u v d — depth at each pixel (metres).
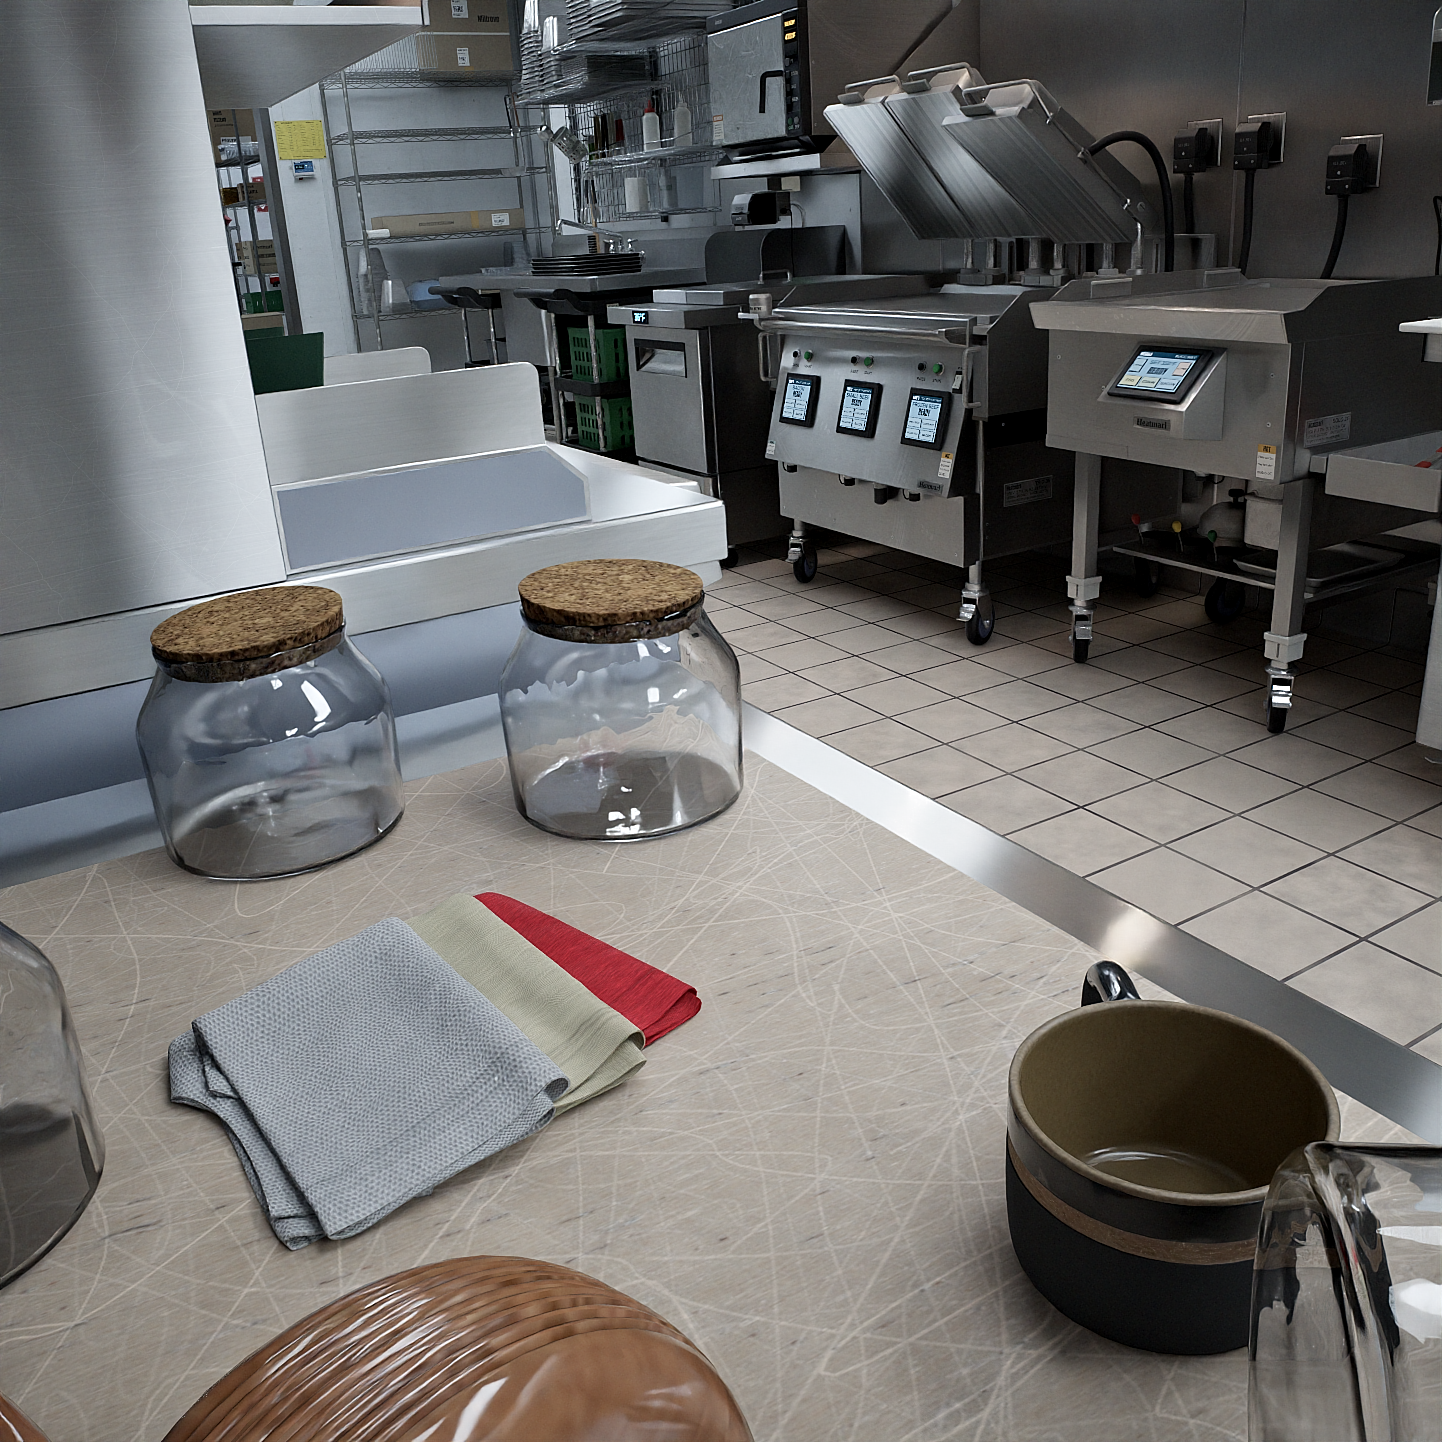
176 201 0.778
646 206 5.611
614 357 5.451
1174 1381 0.354
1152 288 3.074
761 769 0.774
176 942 0.618
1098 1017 0.423
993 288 3.923
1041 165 3.184
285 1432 0.087
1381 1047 0.491
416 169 7.910
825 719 3.021
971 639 3.424
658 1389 0.105
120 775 0.869
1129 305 2.687
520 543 0.960
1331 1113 0.365
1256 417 2.508
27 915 0.652
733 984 0.558
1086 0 3.628
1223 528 3.182
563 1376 0.097
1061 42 3.744
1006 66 3.952
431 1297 0.101
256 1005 0.522
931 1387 0.358
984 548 3.345
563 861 0.676
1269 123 3.193
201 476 0.831
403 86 7.729
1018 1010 0.527
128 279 0.777
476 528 0.955
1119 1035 0.426
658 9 4.810
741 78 4.044
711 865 0.663
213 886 0.672
